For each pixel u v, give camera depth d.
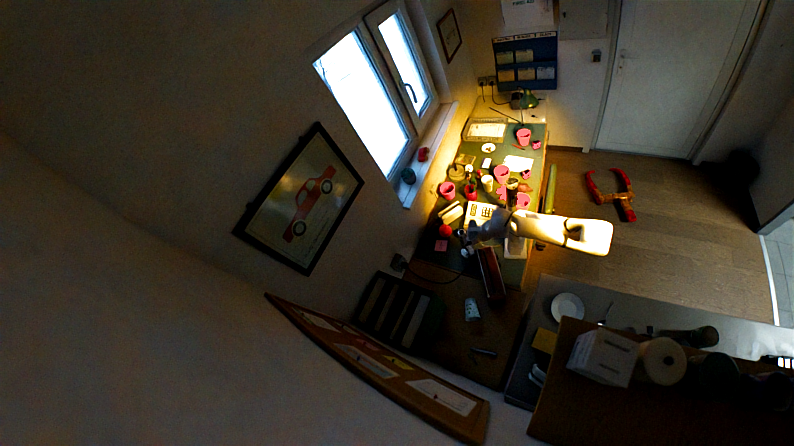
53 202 0.183
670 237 1.222
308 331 0.476
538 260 1.723
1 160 0.127
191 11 0.392
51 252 0.123
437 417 0.291
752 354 0.296
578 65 1.424
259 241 0.652
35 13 0.156
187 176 0.482
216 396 0.141
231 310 0.350
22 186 0.142
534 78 1.686
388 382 0.392
